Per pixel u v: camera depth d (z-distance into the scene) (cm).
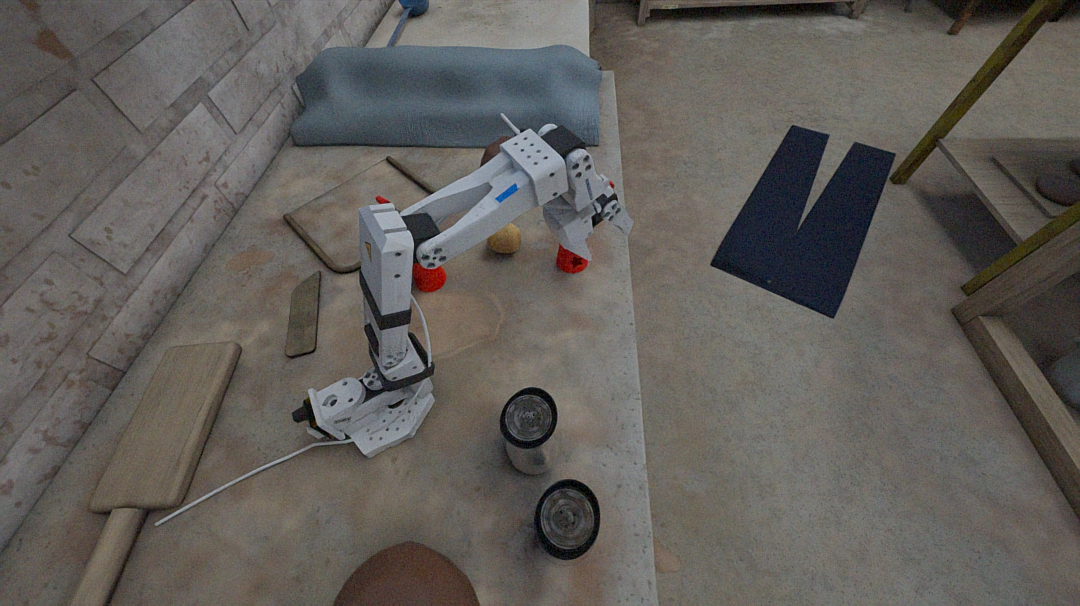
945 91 207.5
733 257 153.9
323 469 43.4
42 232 43.7
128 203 51.8
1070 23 238.8
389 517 40.3
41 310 43.6
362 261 32.7
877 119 197.7
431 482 42.0
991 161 144.5
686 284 148.7
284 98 79.5
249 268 60.8
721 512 106.4
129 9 51.3
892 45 236.7
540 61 70.2
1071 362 114.2
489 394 47.1
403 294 31.0
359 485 42.2
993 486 106.1
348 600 29.0
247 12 69.7
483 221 30.1
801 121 200.5
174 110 57.8
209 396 46.8
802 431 116.8
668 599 96.8
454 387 47.8
